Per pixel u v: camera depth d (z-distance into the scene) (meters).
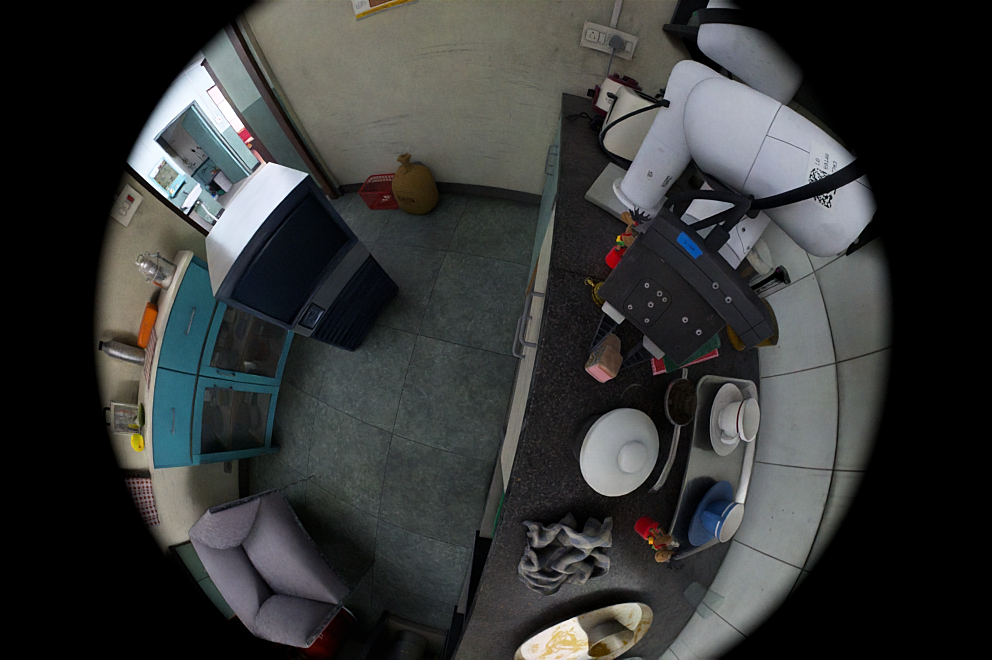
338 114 0.787
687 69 0.098
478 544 0.715
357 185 1.429
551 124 0.830
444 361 1.101
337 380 1.055
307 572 0.364
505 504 0.236
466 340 1.134
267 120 0.643
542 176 1.180
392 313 1.176
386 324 1.157
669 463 0.214
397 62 0.537
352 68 0.516
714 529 0.144
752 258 0.228
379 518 0.828
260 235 0.347
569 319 0.307
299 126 0.775
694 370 0.281
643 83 0.459
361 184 1.419
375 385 1.056
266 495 0.496
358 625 0.456
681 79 0.115
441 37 0.432
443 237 1.330
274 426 0.937
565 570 0.167
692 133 0.071
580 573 0.169
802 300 0.170
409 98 0.754
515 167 1.159
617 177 0.396
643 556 0.187
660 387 0.275
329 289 0.686
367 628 0.458
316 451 0.920
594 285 0.313
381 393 1.044
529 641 0.129
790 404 0.170
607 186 0.382
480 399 1.047
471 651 0.117
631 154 0.407
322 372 1.065
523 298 1.206
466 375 1.081
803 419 0.128
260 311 0.443
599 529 0.183
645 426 0.183
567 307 0.312
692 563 0.160
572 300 0.315
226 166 1.598
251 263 0.358
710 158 0.072
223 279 0.299
